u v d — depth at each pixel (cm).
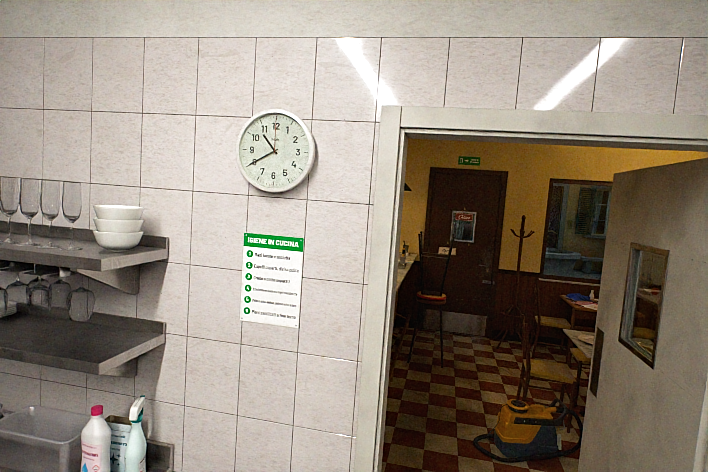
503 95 126.3
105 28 150.6
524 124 124.2
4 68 160.1
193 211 148.8
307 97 138.0
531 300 606.5
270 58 139.6
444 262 626.8
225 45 142.3
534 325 582.7
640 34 118.2
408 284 639.6
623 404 178.7
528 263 603.8
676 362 142.6
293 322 144.1
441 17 128.2
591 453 208.3
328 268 140.6
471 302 623.1
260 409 149.0
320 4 135.1
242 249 146.2
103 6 150.2
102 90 152.6
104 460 141.6
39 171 160.3
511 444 327.0
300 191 140.7
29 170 161.1
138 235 138.7
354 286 139.3
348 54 134.5
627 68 119.4
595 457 203.0
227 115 143.9
